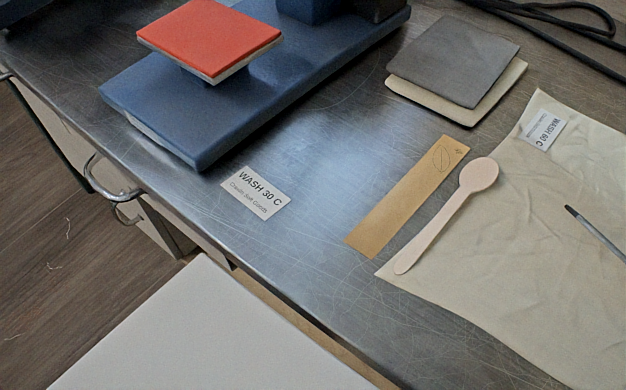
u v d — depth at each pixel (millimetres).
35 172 1418
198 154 424
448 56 506
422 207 426
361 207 426
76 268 1228
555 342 352
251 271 399
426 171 442
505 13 602
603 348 347
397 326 364
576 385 331
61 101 510
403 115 490
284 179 444
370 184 441
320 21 530
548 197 431
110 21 598
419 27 578
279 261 397
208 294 380
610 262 391
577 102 505
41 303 1167
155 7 613
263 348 355
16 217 1321
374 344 356
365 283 385
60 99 512
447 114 480
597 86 522
